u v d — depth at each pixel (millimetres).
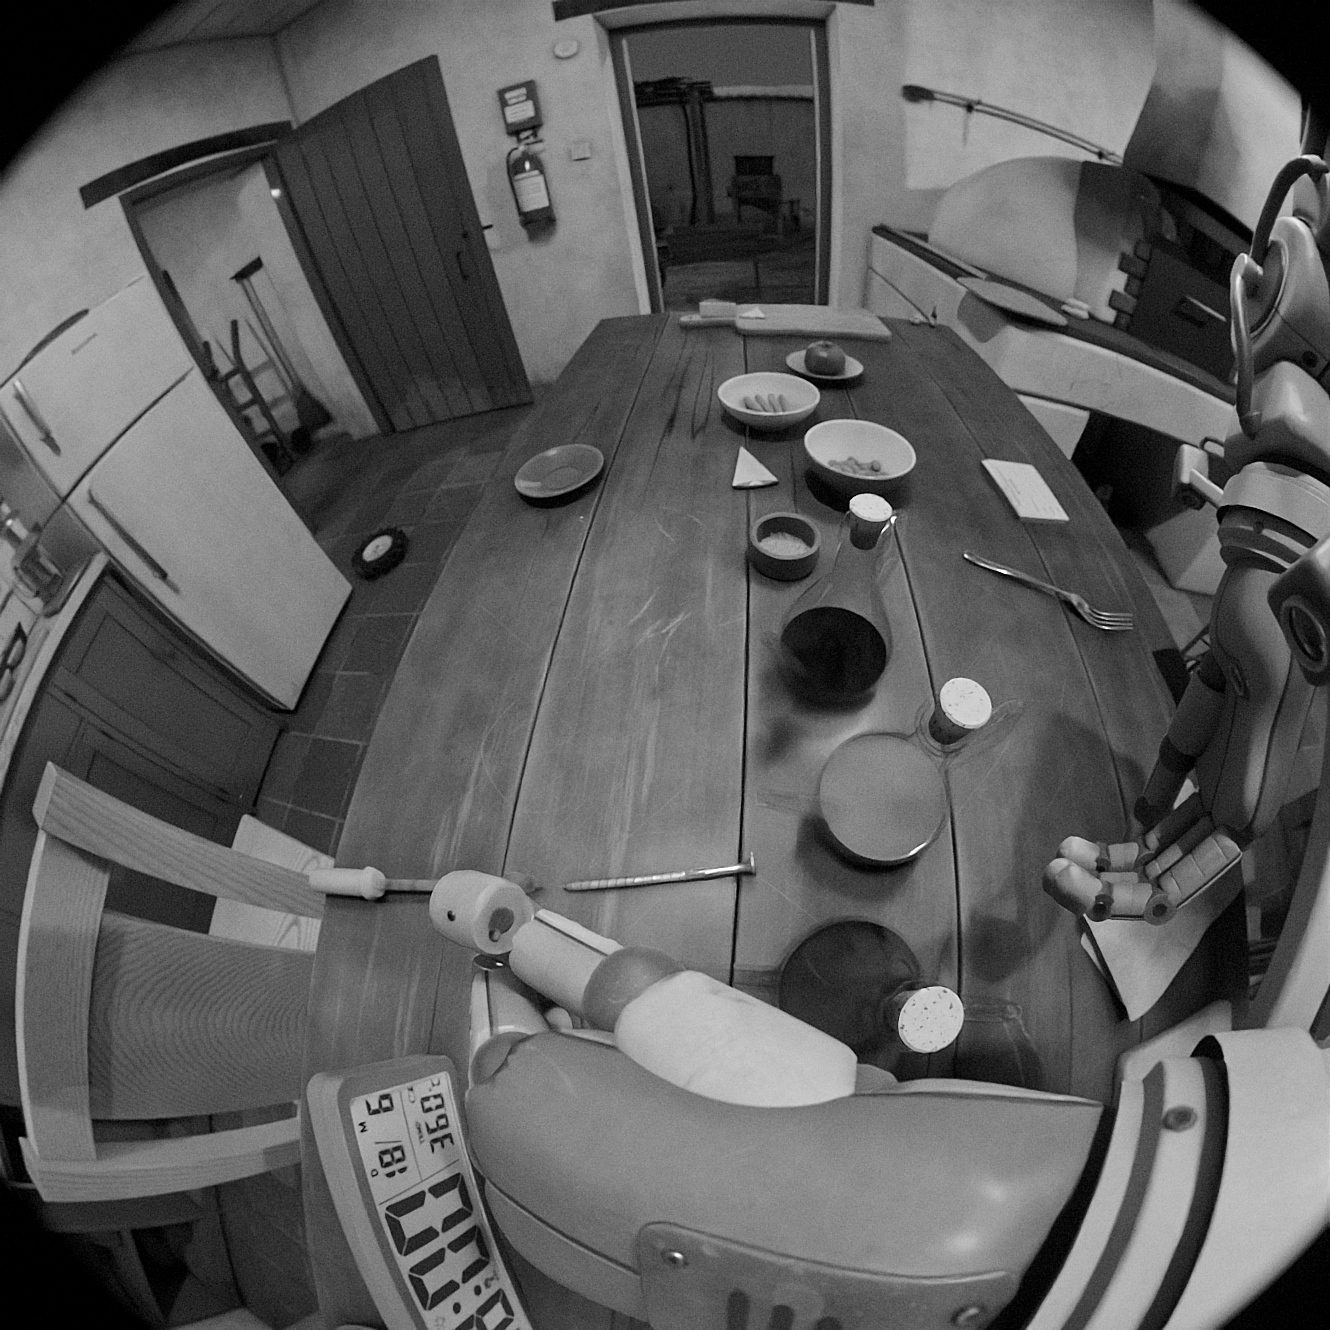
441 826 333
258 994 304
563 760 355
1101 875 126
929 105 844
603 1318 114
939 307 1052
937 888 277
